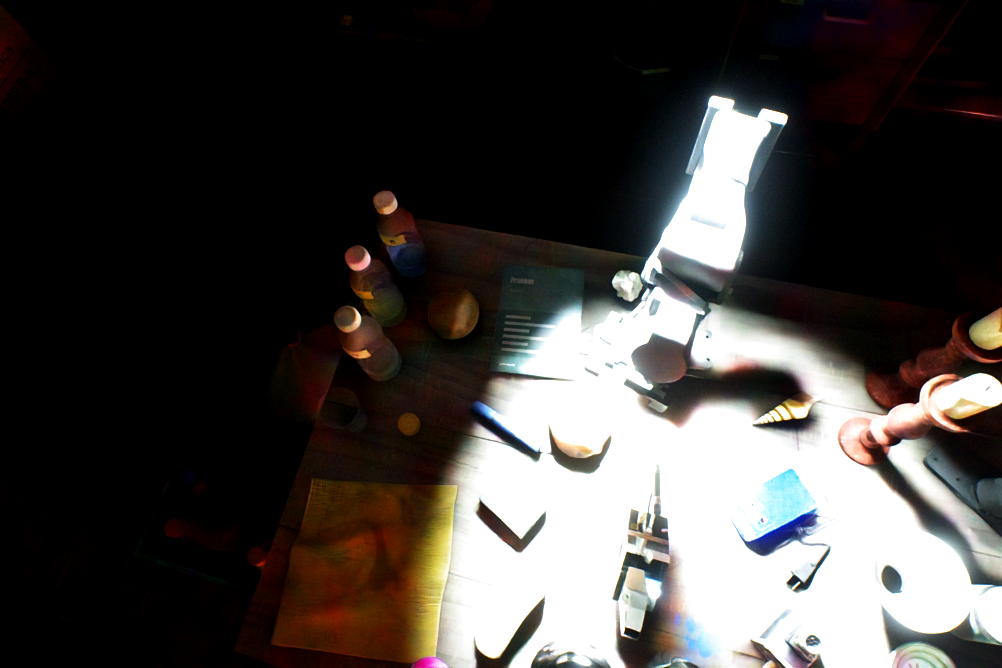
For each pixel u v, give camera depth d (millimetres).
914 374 847
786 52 1699
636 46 2161
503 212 2024
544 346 1000
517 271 1061
